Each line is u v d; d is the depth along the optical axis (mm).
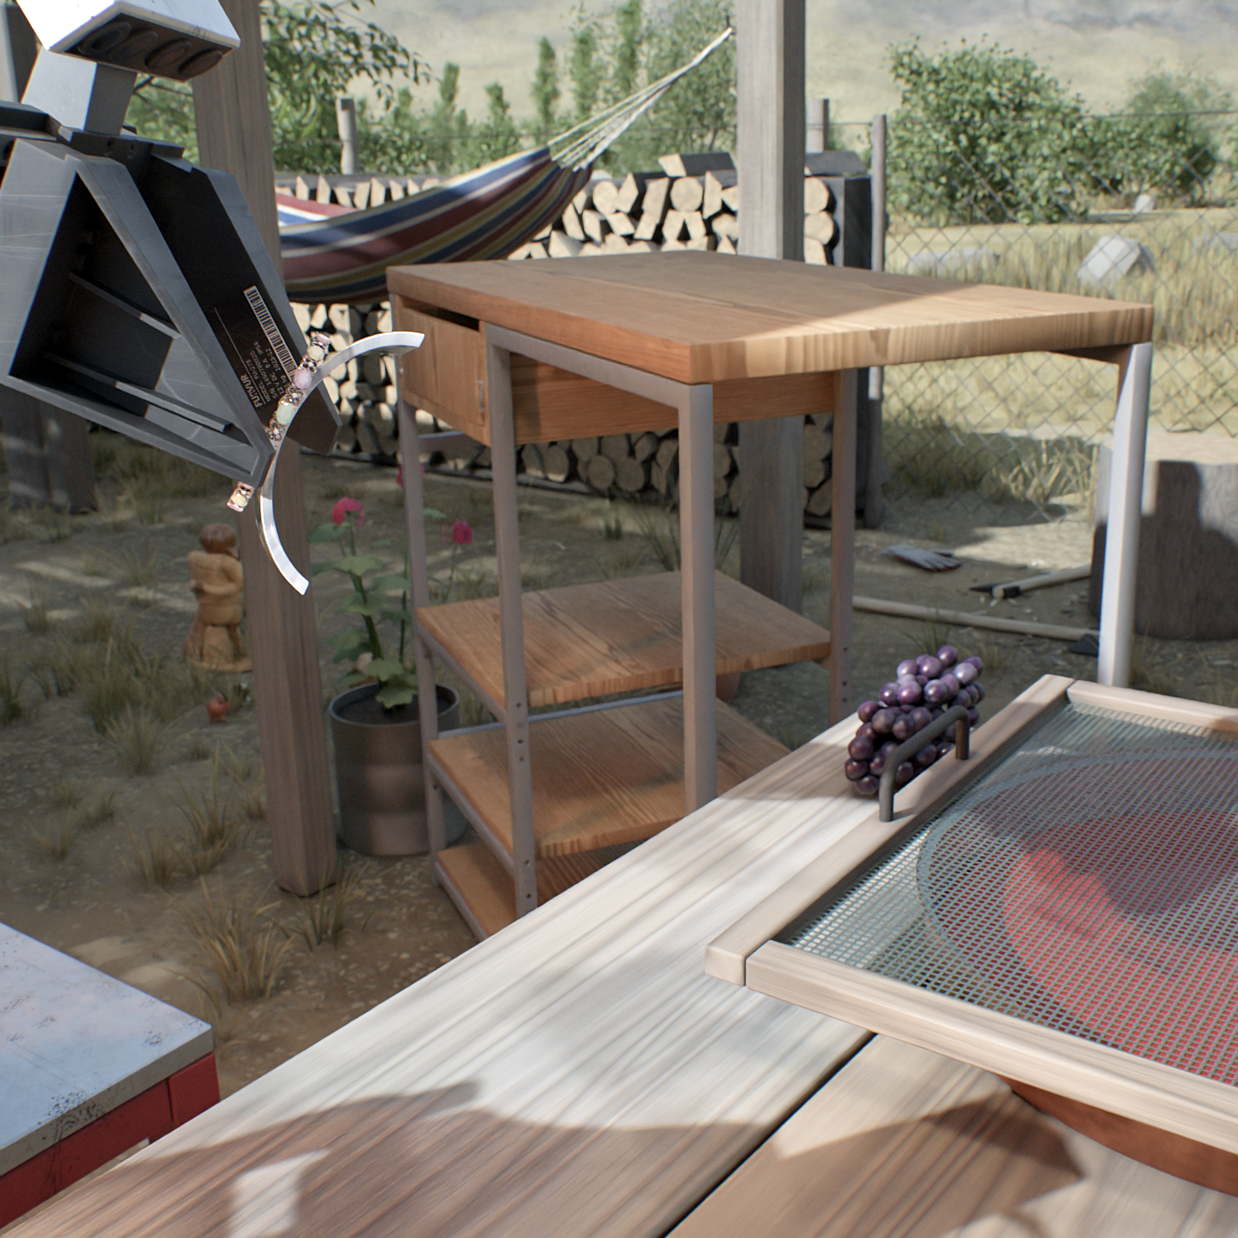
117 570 4390
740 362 1303
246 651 3609
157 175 480
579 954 805
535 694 1954
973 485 5081
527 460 5190
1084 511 4513
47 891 2484
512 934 827
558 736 2388
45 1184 740
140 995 840
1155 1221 596
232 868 2546
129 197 414
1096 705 986
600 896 866
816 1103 676
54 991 846
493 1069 707
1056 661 3404
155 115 42101
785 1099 678
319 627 3813
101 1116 763
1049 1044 610
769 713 3160
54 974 864
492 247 3634
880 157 4285
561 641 2143
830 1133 655
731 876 885
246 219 494
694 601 1348
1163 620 3539
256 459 430
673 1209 611
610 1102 680
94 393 434
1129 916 723
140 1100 780
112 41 412
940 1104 673
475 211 3483
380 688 2583
